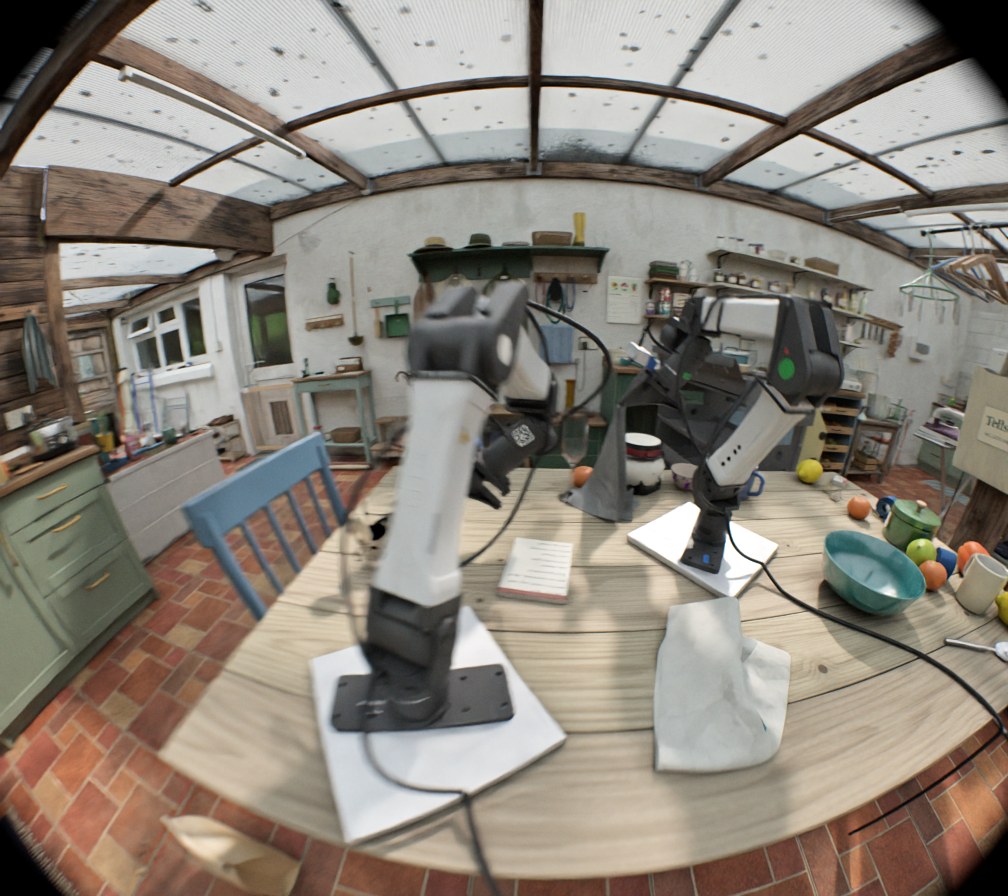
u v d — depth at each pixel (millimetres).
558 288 2439
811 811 153
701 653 323
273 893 333
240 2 327
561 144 1758
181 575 1440
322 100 1031
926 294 1906
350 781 221
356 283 2571
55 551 707
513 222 2312
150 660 905
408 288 2573
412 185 2185
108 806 348
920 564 379
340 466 2875
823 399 332
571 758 262
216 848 312
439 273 2493
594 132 1558
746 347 2495
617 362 2485
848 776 166
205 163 1186
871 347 2285
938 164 591
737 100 935
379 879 455
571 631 422
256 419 3281
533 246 2155
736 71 737
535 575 520
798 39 428
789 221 1999
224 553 453
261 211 2162
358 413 3039
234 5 328
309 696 313
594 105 1254
